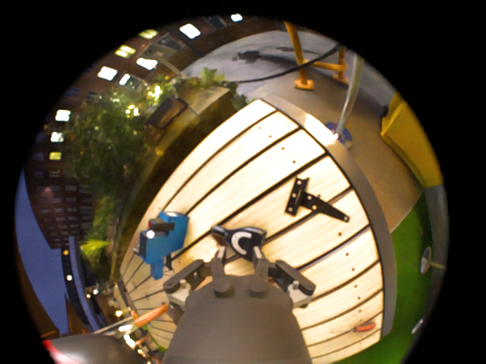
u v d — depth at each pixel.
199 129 0.530
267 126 0.214
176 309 0.368
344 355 0.133
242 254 0.228
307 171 0.193
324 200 0.185
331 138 0.154
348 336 0.144
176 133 0.480
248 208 0.256
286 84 0.636
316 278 0.200
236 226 0.271
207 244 0.311
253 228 0.219
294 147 0.197
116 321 5.303
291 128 0.191
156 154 0.566
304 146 0.187
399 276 0.343
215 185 0.288
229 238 0.244
